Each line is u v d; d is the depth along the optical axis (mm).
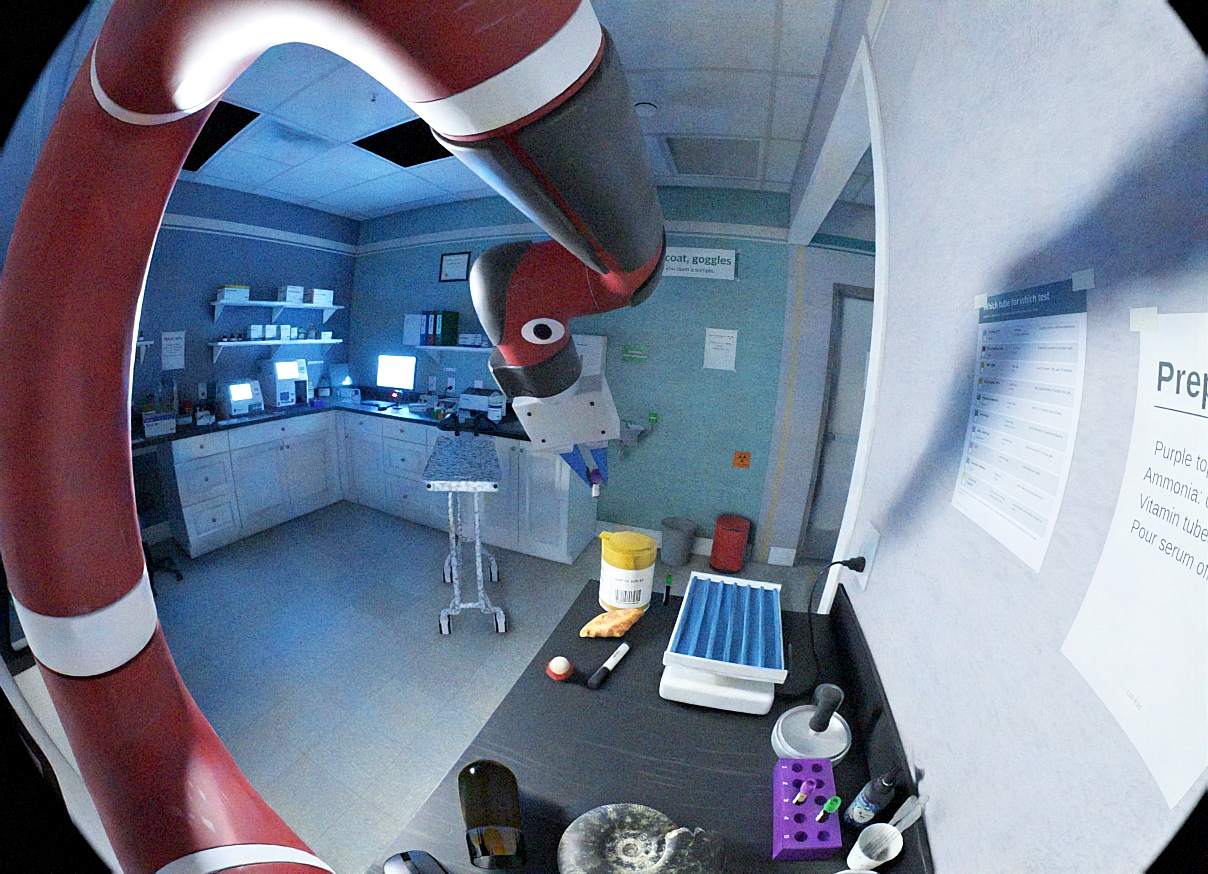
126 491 94
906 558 568
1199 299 70
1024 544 284
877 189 775
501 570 2616
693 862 281
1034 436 294
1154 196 91
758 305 2759
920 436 590
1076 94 134
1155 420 128
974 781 213
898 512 637
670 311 2914
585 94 133
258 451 2299
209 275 2016
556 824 359
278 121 1341
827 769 409
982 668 292
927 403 573
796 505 2891
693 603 740
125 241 76
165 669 95
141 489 1582
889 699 477
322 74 1092
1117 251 154
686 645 614
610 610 866
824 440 2915
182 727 84
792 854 291
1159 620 86
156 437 1454
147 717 64
